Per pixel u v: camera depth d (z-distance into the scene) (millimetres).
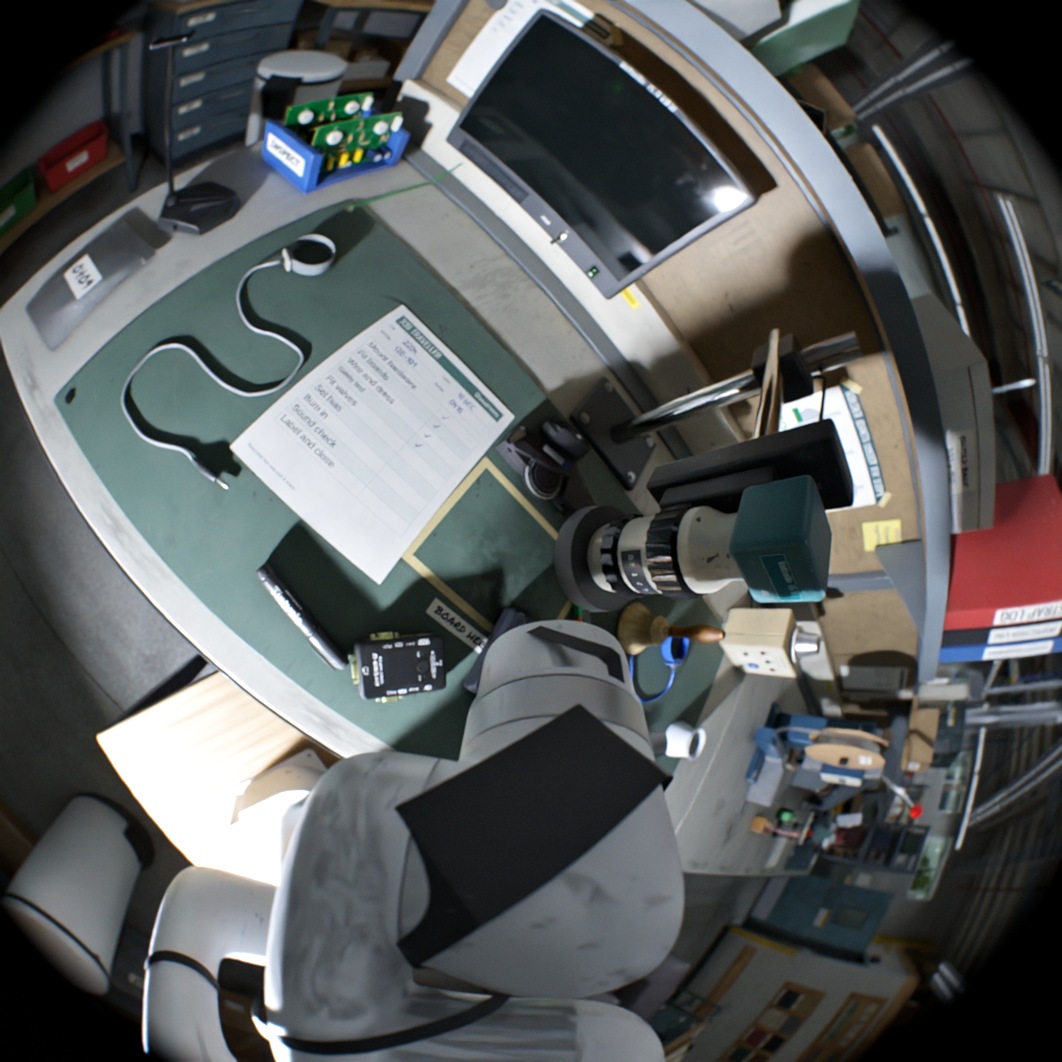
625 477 587
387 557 386
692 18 78
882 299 173
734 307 489
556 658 156
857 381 432
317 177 361
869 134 1639
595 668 152
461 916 53
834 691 1010
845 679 977
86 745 523
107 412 225
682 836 611
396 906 56
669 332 561
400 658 354
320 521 352
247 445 316
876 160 741
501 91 242
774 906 2645
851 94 1301
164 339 263
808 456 192
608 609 312
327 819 73
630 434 552
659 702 590
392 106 408
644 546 254
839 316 384
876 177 824
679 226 300
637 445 616
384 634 357
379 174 425
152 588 249
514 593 465
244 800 288
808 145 123
